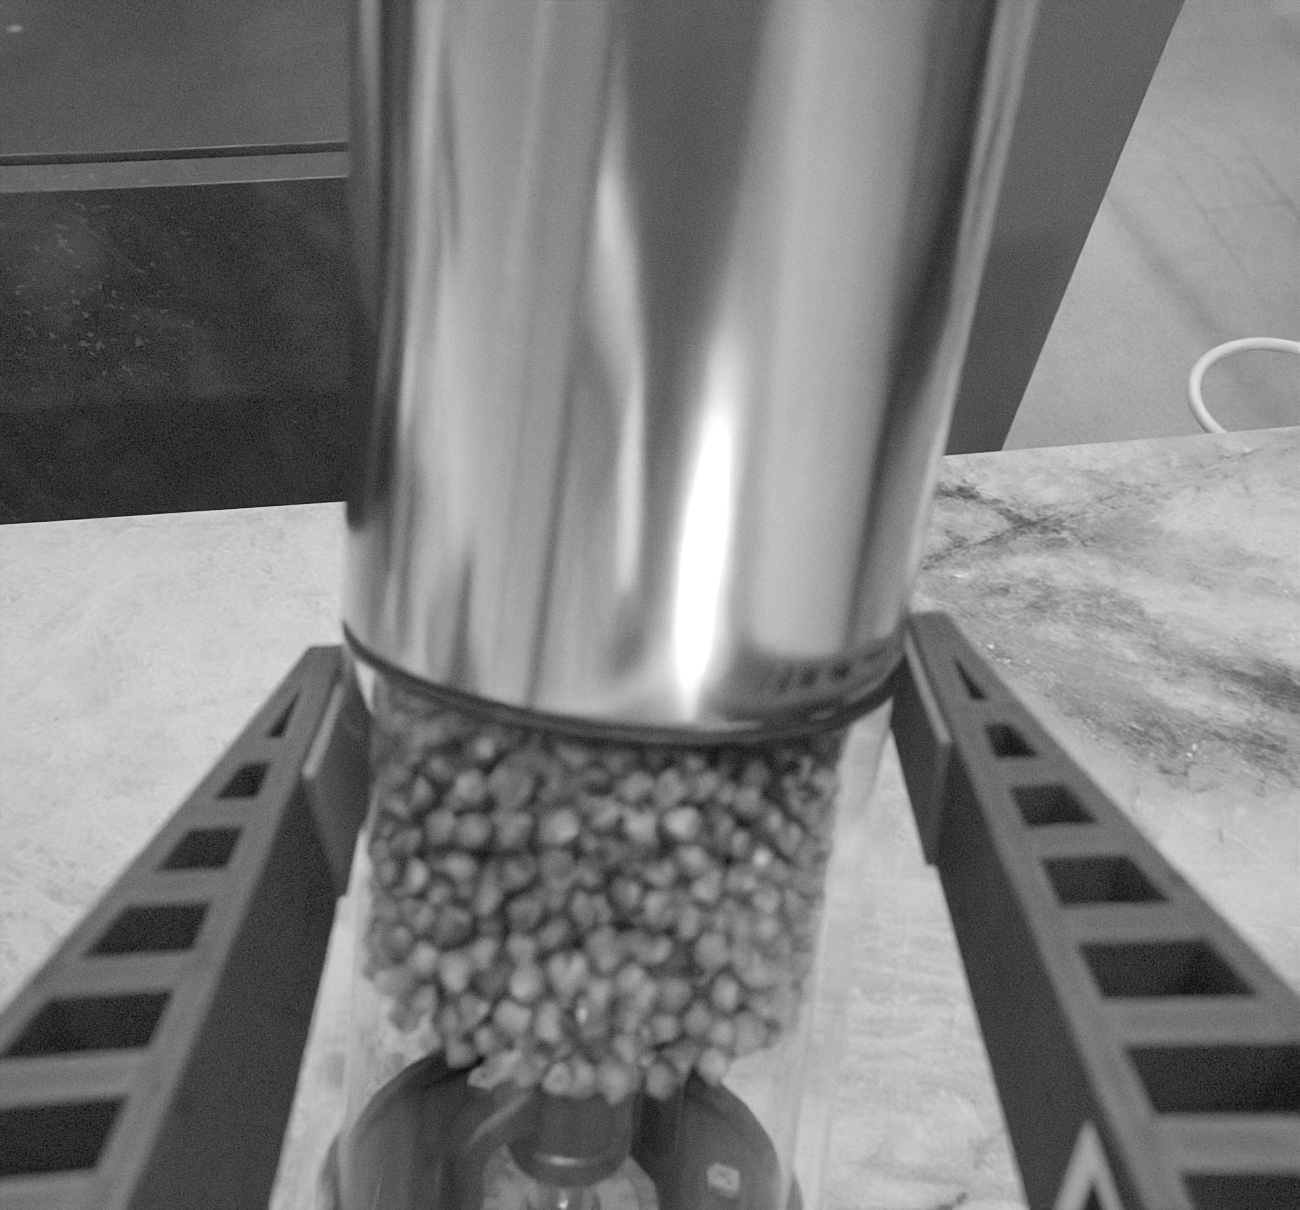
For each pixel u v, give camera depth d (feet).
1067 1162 0.247
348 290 0.314
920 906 1.205
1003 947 0.284
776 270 0.257
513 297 0.262
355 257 0.300
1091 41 2.337
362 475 0.310
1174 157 6.300
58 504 2.081
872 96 0.252
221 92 1.701
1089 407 5.265
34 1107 0.240
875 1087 1.106
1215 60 6.799
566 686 0.284
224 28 1.792
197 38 1.775
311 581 1.431
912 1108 1.096
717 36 0.239
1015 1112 0.284
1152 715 1.336
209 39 1.775
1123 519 1.499
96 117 1.660
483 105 0.254
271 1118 0.291
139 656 1.367
